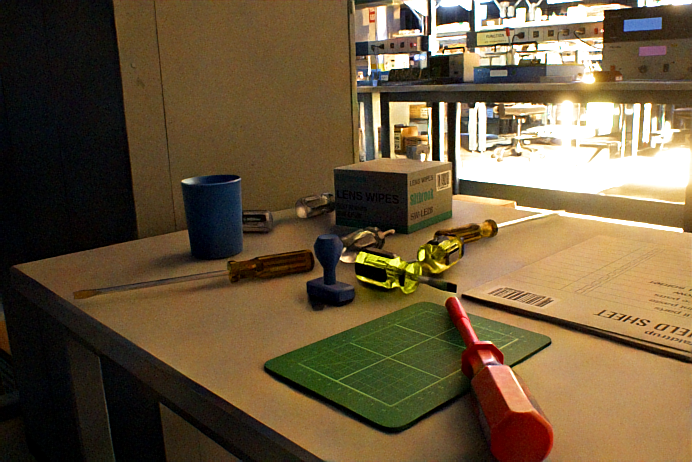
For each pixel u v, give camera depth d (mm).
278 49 1030
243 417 394
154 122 906
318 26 1078
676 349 450
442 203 891
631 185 5408
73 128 1026
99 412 785
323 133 1121
